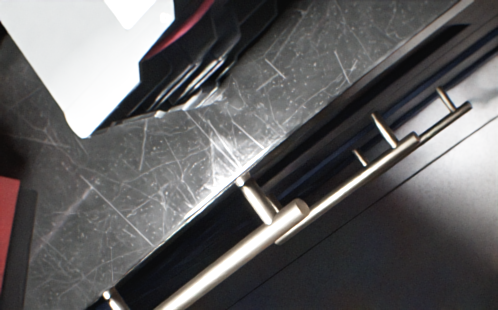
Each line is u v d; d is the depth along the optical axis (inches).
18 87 15.04
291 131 13.23
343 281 53.67
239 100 13.36
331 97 12.74
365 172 25.95
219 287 57.66
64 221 15.78
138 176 14.70
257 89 13.16
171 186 14.50
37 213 15.99
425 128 47.75
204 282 17.74
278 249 54.68
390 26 11.93
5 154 15.78
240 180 14.41
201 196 14.33
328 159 33.34
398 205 50.23
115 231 15.36
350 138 32.53
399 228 50.77
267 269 55.58
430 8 11.59
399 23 11.86
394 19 11.87
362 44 12.21
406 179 49.40
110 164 14.84
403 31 11.89
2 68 15.03
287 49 12.70
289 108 13.07
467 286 50.40
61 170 15.35
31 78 14.85
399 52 12.48
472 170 47.58
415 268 51.34
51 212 15.83
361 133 32.36
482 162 47.16
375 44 12.13
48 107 14.93
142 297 31.98
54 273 16.38
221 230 28.42
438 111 47.05
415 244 50.74
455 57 29.17
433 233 50.01
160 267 26.28
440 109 46.96
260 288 56.36
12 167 15.82
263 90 13.13
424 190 49.22
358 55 12.30
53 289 16.55
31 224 2.61
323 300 54.77
